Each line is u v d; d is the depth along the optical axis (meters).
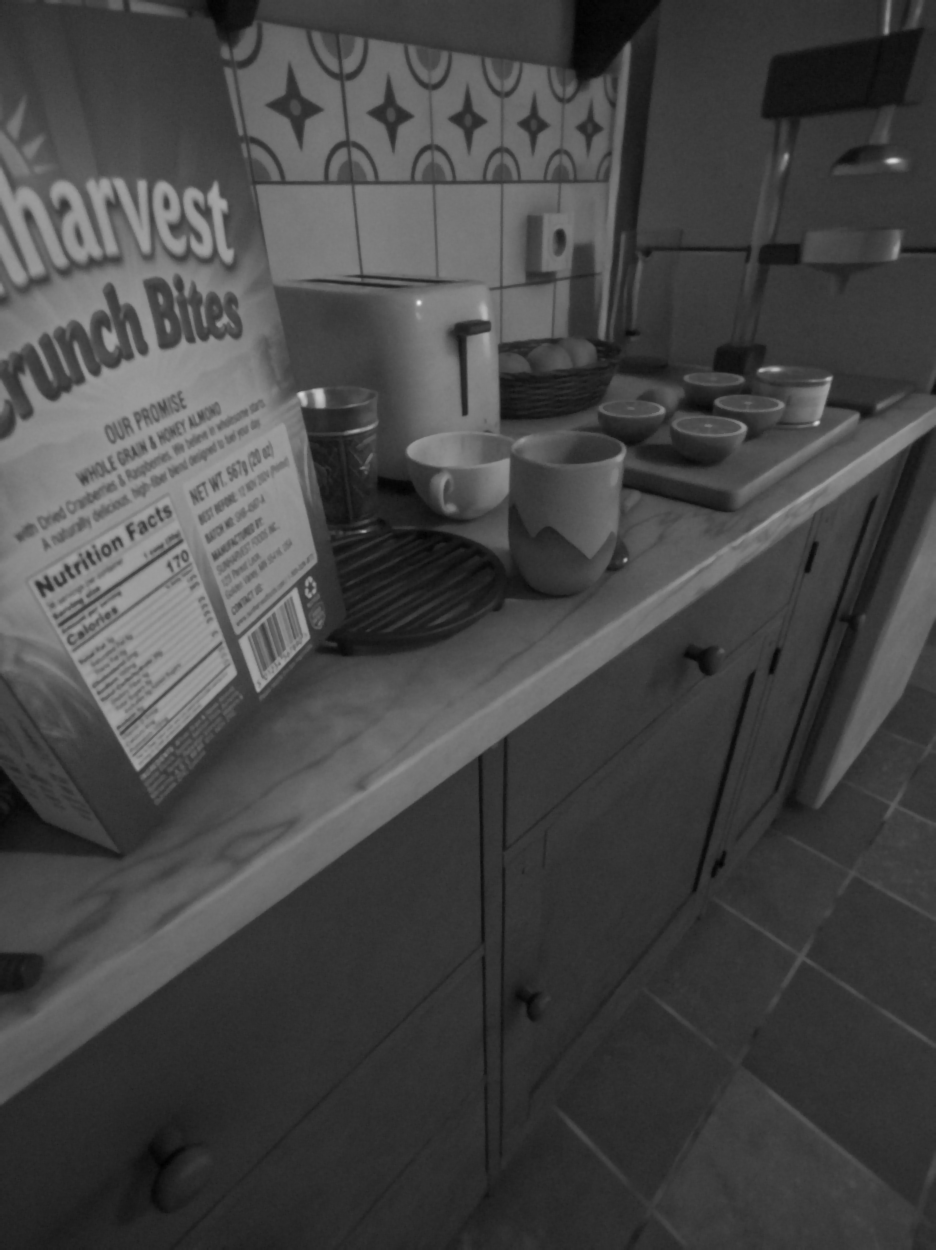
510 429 0.895
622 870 0.816
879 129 0.816
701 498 0.647
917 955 1.190
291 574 0.383
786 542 0.761
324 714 0.398
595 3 0.960
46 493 0.240
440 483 0.561
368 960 0.458
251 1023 0.391
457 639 0.463
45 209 0.221
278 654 0.387
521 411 0.917
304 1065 0.450
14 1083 0.258
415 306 0.611
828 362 1.060
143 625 0.292
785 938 1.221
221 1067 0.386
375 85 0.810
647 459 0.707
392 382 0.639
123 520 0.272
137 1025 0.327
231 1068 0.394
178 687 0.319
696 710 0.762
